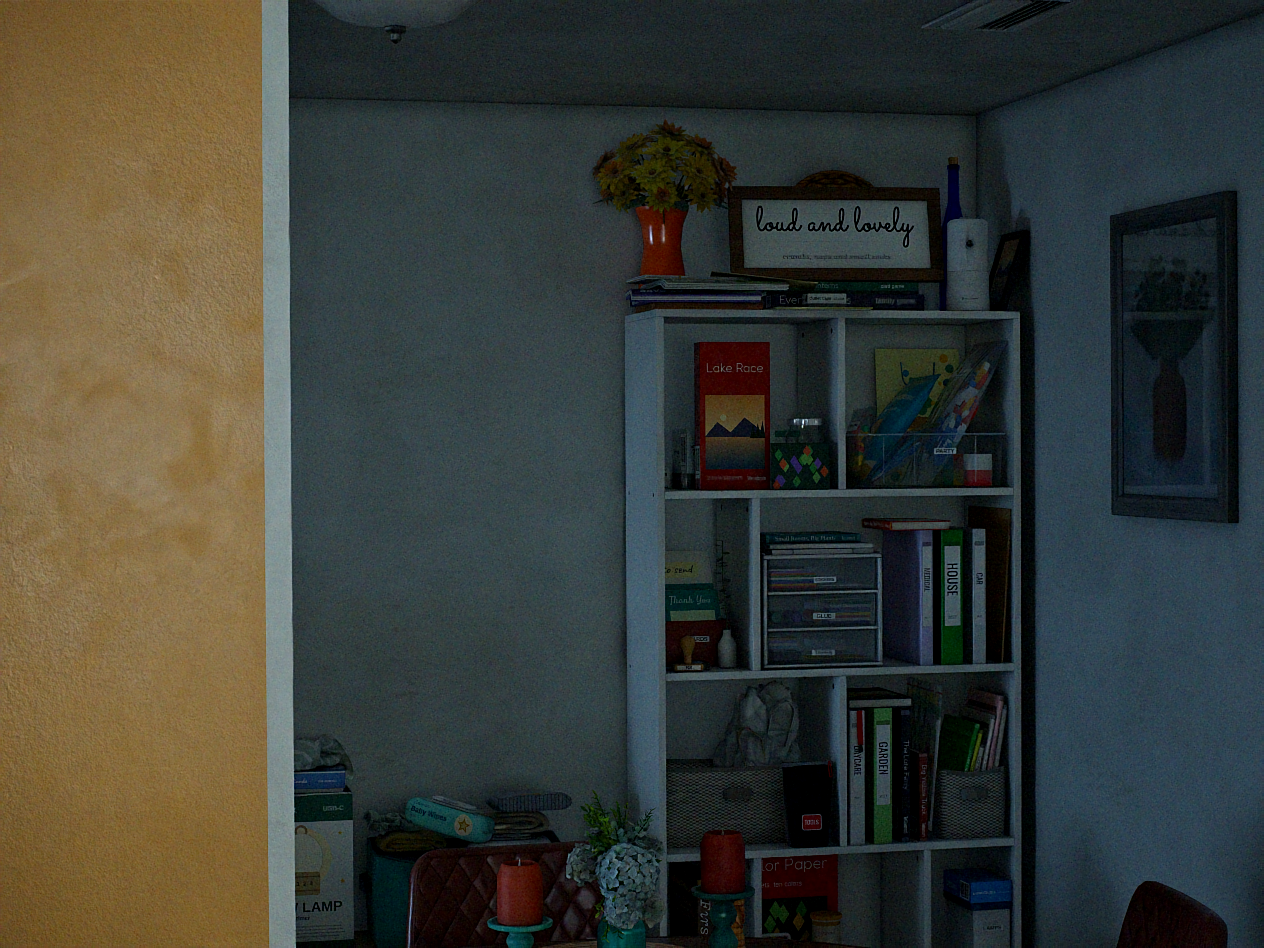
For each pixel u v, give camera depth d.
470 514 5.286
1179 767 4.534
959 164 5.532
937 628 5.200
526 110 5.303
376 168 5.230
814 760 5.298
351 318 5.222
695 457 5.149
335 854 5.014
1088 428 4.935
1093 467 4.912
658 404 5.019
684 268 5.388
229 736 1.811
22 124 1.771
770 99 5.257
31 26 1.772
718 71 4.849
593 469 5.347
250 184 1.810
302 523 5.203
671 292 4.985
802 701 5.383
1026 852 5.279
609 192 5.230
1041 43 4.514
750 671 5.072
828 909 5.408
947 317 5.160
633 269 5.362
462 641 5.285
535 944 4.393
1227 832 4.342
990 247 5.459
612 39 4.450
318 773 5.010
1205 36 4.398
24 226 1.773
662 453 5.022
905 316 5.139
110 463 1.789
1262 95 4.187
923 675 5.528
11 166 1.770
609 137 5.346
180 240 1.798
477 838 5.031
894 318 5.155
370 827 5.165
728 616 5.267
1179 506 4.474
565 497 5.334
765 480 5.138
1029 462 5.246
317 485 5.210
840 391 5.110
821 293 5.197
